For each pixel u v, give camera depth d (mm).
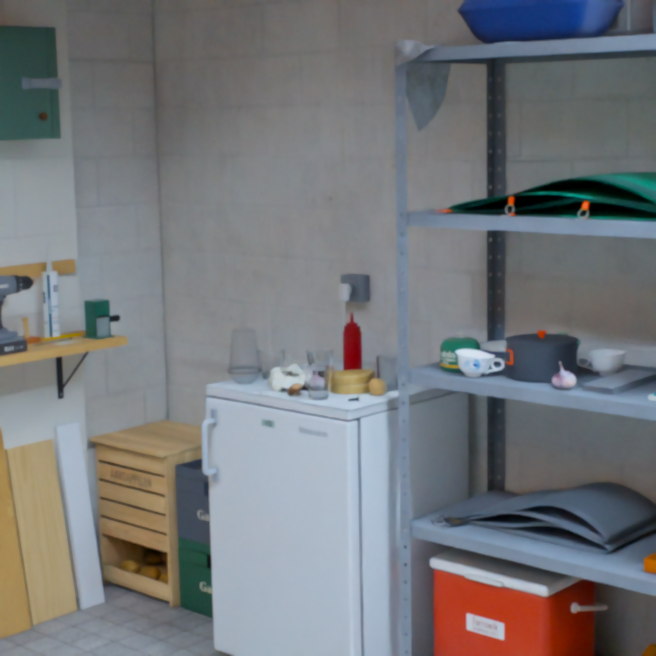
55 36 4216
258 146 4519
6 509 4368
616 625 3822
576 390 3349
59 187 4480
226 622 4027
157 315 4924
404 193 3557
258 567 3903
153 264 4889
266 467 3827
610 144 3639
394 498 3774
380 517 3735
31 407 4477
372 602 3743
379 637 3780
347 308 4347
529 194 3510
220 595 4030
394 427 3745
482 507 3845
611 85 3615
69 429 4575
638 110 3571
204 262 4768
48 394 4523
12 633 4355
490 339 3953
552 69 3729
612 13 3485
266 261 4564
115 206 4739
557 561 3388
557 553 3434
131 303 4830
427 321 4137
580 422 3815
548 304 3836
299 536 3774
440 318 4100
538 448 3924
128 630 4382
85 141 4616
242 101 4542
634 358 3675
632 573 3275
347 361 3905
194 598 4509
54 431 4550
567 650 3585
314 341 4462
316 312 4442
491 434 4001
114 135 4706
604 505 3540
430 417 3862
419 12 4006
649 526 3574
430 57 3450
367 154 4209
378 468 3710
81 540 4581
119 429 4841
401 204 3568
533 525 3553
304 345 4495
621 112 3605
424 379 3598
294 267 4480
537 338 3509
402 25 4054
